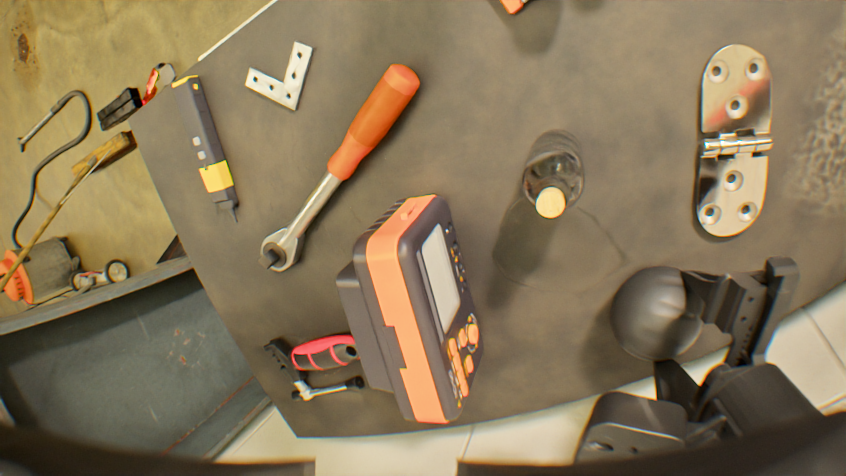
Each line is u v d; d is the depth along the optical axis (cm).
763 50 24.9
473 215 33.9
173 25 186.0
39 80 242.5
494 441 37.3
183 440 52.3
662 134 28.0
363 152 35.9
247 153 43.5
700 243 26.1
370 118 34.8
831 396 17.1
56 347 48.3
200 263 46.8
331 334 39.2
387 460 40.8
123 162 202.9
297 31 41.1
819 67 22.8
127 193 202.2
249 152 43.4
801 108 23.3
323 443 48.7
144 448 47.3
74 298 57.1
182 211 47.8
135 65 197.6
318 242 39.9
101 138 211.2
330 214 39.4
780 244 23.1
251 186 43.3
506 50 33.2
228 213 44.7
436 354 24.9
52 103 234.9
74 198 226.5
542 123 31.9
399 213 31.5
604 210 29.5
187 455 47.4
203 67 46.2
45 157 241.5
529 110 32.3
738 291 15.7
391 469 38.8
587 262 29.8
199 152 43.7
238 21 170.1
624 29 29.5
